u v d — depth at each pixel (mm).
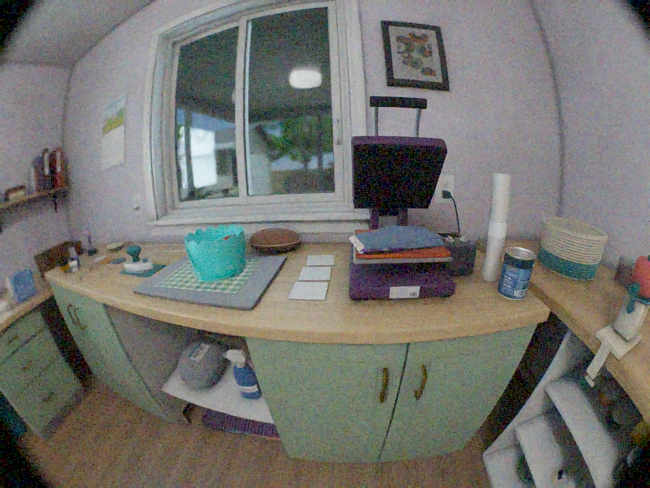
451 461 644
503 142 816
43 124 701
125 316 654
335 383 507
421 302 527
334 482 634
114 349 617
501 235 544
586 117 535
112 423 645
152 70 820
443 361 467
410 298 549
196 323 483
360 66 783
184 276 660
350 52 772
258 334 469
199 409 963
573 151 685
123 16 645
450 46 720
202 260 608
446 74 749
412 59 754
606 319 282
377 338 446
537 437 390
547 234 595
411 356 468
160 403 717
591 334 272
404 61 761
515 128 787
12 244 545
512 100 751
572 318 350
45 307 828
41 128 692
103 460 386
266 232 875
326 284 634
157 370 766
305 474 674
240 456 731
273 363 506
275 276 698
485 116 796
